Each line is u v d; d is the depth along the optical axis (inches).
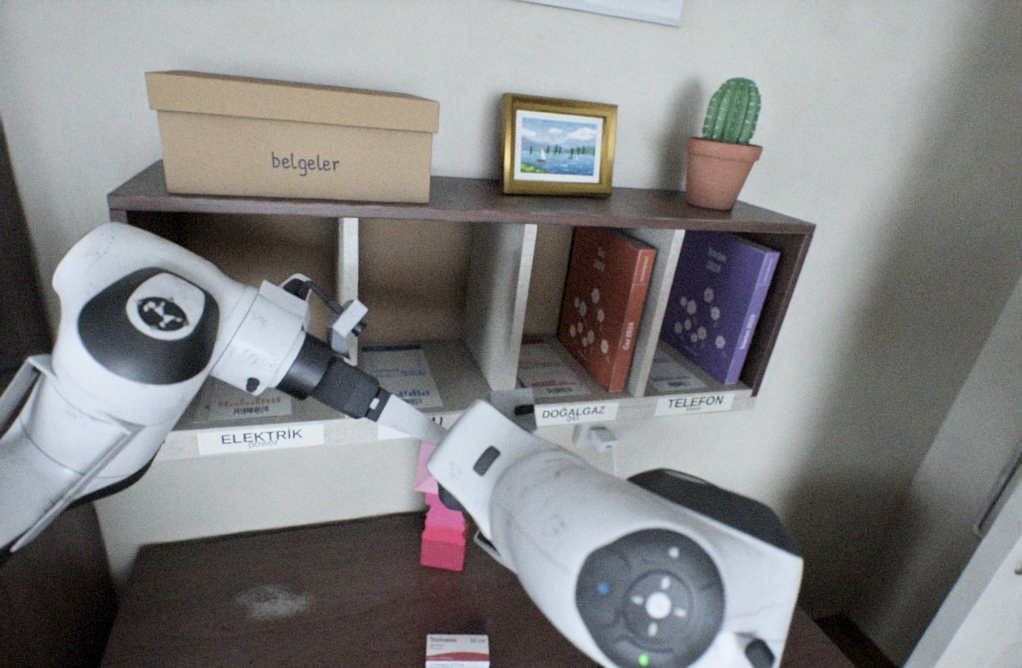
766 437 54.73
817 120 40.77
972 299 54.87
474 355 36.95
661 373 37.95
